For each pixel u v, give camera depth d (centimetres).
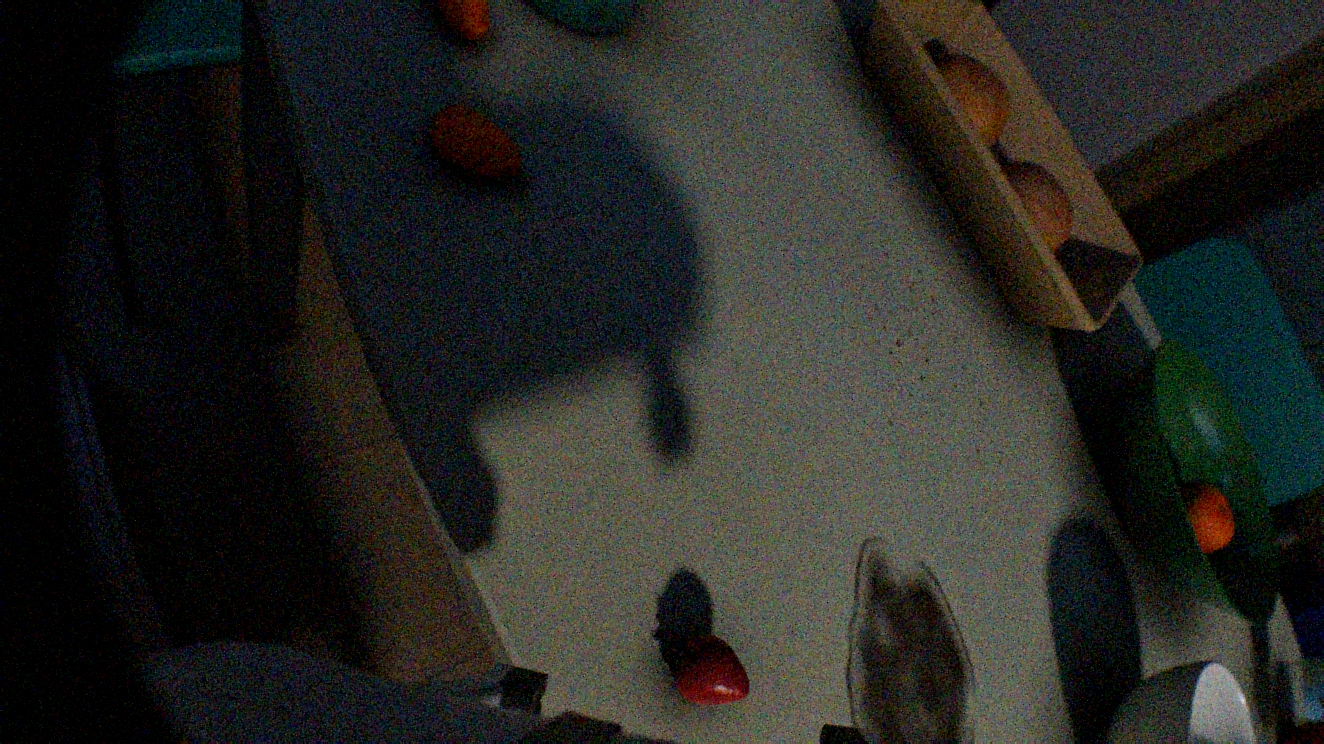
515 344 24.1
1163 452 41.0
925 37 55.1
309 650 70.1
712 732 22.7
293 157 50.8
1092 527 44.8
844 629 28.2
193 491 68.5
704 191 33.7
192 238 78.1
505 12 30.1
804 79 44.3
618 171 30.6
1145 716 32.0
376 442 84.3
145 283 72.4
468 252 24.3
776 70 42.6
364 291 21.4
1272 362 76.1
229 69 88.6
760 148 38.1
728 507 27.0
